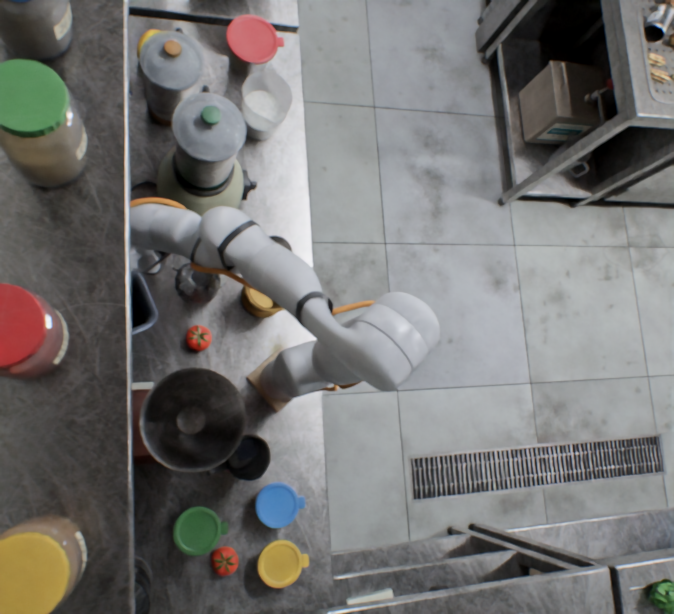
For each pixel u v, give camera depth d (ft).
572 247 8.990
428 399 7.944
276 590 4.371
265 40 4.808
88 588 2.409
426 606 4.646
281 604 4.363
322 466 4.619
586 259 9.020
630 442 8.728
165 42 4.052
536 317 8.610
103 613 2.407
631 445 8.710
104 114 2.761
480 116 8.957
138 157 4.656
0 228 2.556
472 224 8.594
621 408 8.725
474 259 8.503
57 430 2.479
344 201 8.119
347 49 8.545
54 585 2.002
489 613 4.772
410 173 8.468
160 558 4.202
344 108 8.367
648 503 8.568
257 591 4.335
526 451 8.211
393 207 8.302
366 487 7.514
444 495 7.825
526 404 8.322
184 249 2.997
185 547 3.976
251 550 4.374
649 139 7.837
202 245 3.045
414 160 8.522
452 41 9.058
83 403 2.524
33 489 2.418
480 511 7.865
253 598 4.319
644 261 9.305
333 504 7.366
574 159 7.248
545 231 8.910
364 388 7.734
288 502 4.306
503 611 4.806
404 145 8.521
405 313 2.300
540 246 8.840
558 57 8.878
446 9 9.131
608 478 8.469
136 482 4.245
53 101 2.216
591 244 9.092
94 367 2.560
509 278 8.603
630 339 8.980
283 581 4.201
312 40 8.418
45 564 2.005
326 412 7.544
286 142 5.012
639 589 5.166
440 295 8.260
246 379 4.581
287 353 3.608
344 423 7.582
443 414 7.964
